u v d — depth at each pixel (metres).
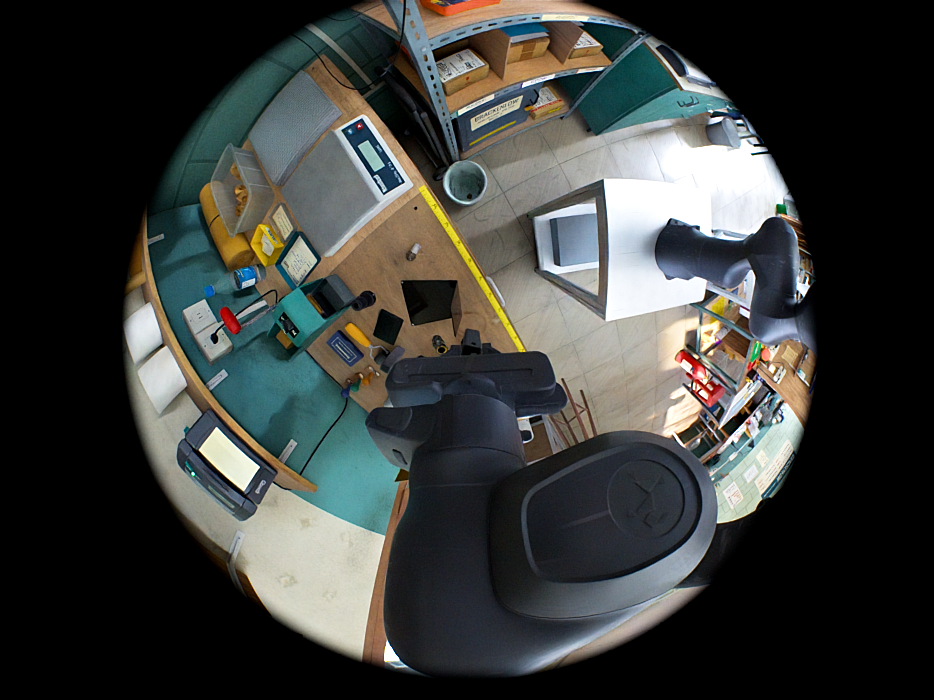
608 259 0.428
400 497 0.624
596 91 0.466
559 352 1.497
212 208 0.251
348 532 0.382
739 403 0.868
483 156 0.908
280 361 0.495
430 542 0.059
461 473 0.091
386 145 0.315
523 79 0.347
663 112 0.403
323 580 0.206
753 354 0.587
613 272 0.440
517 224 1.085
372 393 0.664
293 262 0.440
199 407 0.194
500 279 1.247
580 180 0.932
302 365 0.565
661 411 1.908
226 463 0.143
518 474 0.079
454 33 0.126
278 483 0.310
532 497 0.061
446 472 0.093
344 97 0.244
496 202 1.031
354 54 0.207
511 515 0.058
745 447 1.126
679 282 0.432
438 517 0.070
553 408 0.169
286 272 0.454
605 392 1.708
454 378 0.188
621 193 0.348
